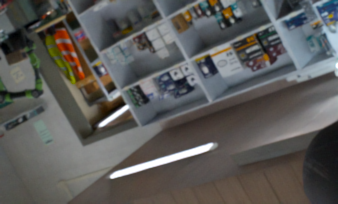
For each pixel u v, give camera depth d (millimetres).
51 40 9291
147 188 4832
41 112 7565
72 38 9175
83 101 9594
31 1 9453
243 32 5397
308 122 4236
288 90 5363
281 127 4463
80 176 7826
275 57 5302
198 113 6236
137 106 6371
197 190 4260
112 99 9552
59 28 9122
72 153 7739
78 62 9194
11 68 7730
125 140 7056
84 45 9563
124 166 5980
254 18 5383
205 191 4219
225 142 4883
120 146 7151
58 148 7865
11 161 8642
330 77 5023
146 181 5041
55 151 7930
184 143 5570
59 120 7608
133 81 6451
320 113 4281
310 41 5081
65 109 7428
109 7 6315
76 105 7528
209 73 5652
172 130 6365
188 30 5743
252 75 5650
